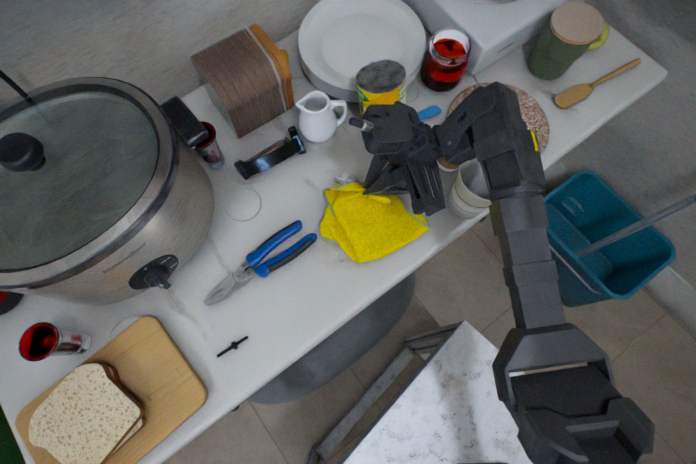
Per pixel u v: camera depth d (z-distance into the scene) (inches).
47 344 20.05
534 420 12.58
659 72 27.17
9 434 25.02
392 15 27.15
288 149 23.89
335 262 23.25
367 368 49.11
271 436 46.83
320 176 24.98
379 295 22.97
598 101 26.54
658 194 42.98
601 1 36.50
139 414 19.28
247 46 22.54
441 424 25.33
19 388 21.26
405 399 25.81
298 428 47.07
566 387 13.66
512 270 14.51
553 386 13.74
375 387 43.27
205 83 23.92
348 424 42.15
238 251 23.50
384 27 27.16
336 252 23.44
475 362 26.48
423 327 50.59
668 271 47.60
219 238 23.76
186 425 20.61
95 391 19.61
